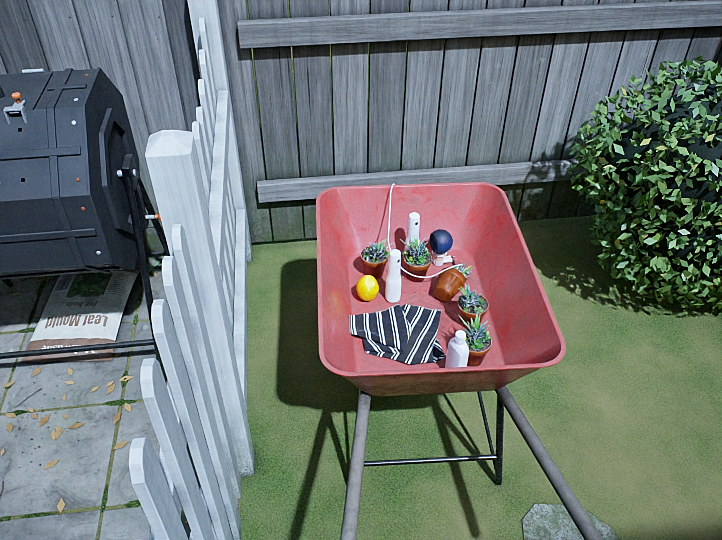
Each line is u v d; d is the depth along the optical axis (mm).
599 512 1939
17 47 2178
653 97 2219
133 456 834
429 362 1808
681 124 2133
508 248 1956
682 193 2087
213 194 1784
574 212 2987
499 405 1805
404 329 1871
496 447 1909
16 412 2205
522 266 1856
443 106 2533
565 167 2760
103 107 1951
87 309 2501
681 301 2627
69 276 2650
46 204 1757
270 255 2841
